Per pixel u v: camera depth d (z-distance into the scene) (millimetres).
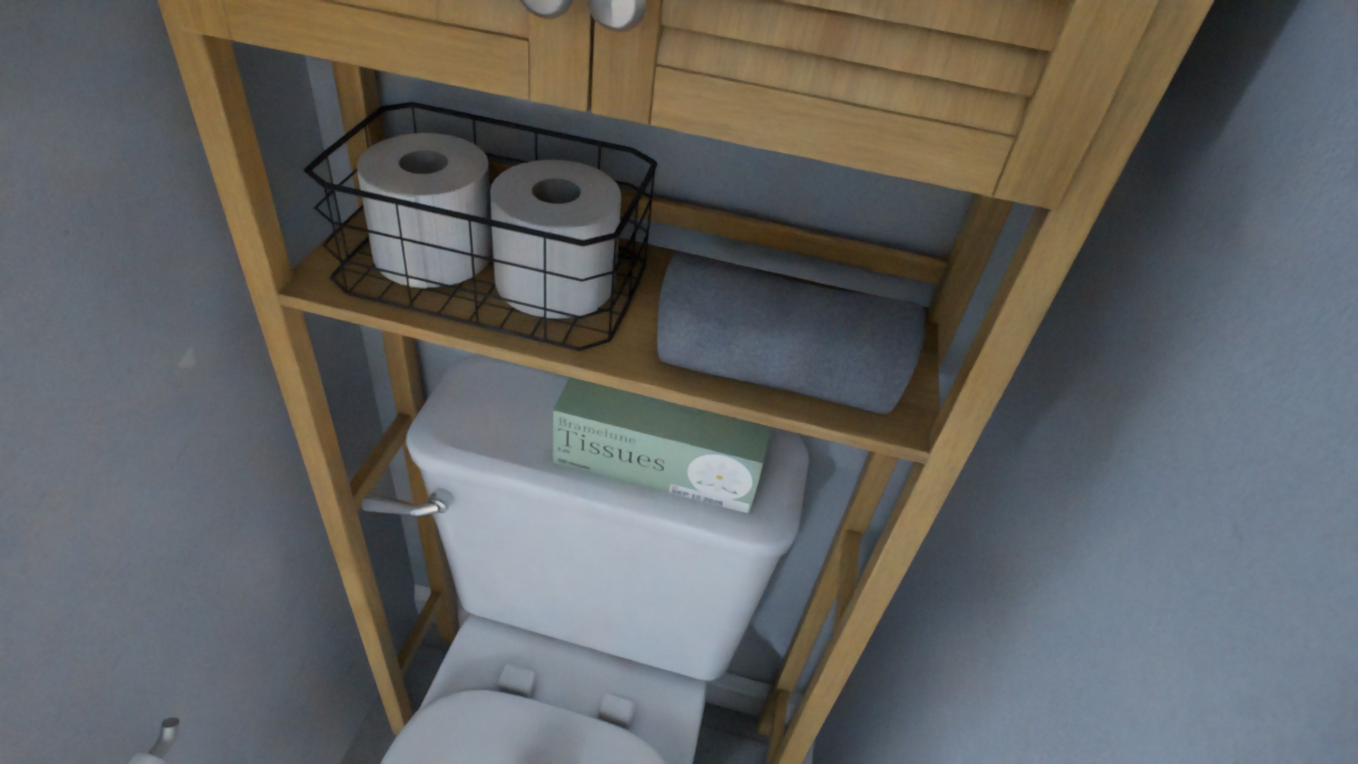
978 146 467
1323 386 349
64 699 705
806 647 1233
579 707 1063
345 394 1074
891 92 464
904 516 713
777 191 796
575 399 840
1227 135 482
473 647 1110
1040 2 420
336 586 1180
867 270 829
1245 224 440
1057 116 445
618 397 849
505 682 1044
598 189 715
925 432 678
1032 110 446
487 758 957
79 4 566
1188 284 486
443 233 710
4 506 601
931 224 778
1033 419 695
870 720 1009
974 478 823
